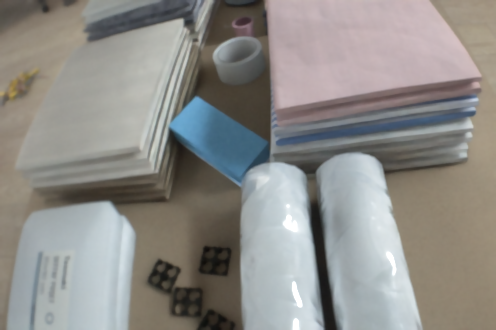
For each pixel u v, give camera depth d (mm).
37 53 1413
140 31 673
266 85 731
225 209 550
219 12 937
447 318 438
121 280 435
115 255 438
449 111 539
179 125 571
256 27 873
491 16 1372
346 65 509
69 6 1738
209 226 531
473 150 614
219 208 551
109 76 574
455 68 507
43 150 467
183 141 588
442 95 507
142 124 493
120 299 417
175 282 469
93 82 566
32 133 489
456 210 543
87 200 537
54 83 579
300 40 552
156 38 642
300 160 541
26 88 1201
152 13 725
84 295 377
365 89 483
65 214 457
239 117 676
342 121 509
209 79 751
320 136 519
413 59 516
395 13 597
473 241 509
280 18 596
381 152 553
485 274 475
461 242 509
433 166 596
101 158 486
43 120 510
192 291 462
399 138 541
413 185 574
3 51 1513
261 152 562
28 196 853
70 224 447
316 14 600
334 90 482
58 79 587
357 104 494
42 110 528
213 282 473
